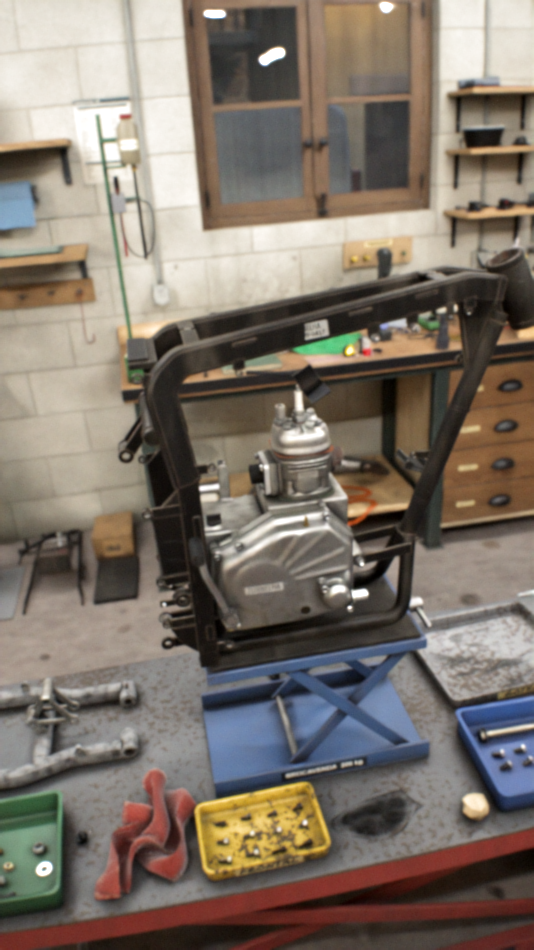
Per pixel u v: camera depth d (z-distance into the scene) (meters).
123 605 2.756
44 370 2.986
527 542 2.977
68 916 1.071
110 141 2.277
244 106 2.767
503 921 1.540
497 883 1.630
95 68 2.558
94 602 2.766
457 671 1.511
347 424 3.345
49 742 1.368
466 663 1.532
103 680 1.565
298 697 1.467
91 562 3.066
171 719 1.444
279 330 0.963
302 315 0.978
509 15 2.717
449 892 1.621
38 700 1.387
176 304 2.968
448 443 1.155
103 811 1.252
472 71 2.789
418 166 2.978
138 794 1.281
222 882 1.113
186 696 1.501
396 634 1.200
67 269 2.835
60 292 2.846
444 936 1.523
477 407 2.737
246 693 1.461
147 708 1.477
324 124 2.834
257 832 1.190
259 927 1.578
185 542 1.041
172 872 1.118
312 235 2.950
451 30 2.709
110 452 3.191
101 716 1.465
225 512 1.160
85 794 1.288
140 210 2.287
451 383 2.674
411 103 2.869
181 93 2.646
